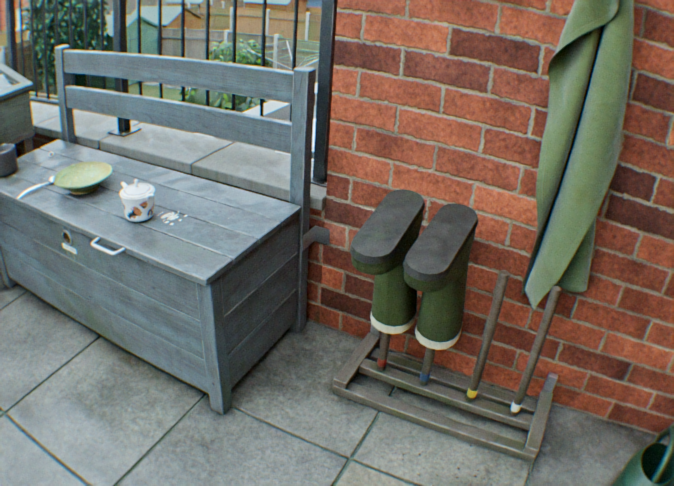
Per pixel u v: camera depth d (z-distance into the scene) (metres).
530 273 1.307
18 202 1.451
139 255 1.245
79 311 1.574
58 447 1.224
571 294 1.346
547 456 1.331
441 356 1.625
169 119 1.618
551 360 1.455
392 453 1.340
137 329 1.442
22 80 1.752
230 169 1.695
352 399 1.497
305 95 1.362
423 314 1.367
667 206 1.128
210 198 1.506
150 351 1.459
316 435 1.381
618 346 1.338
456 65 1.235
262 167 1.721
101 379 1.469
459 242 1.160
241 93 1.458
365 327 1.709
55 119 2.126
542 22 1.094
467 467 1.304
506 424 1.437
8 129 1.728
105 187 1.540
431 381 1.566
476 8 1.150
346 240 1.599
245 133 1.510
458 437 1.384
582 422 1.438
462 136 1.307
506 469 1.296
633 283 1.249
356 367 1.541
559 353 1.434
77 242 1.411
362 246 1.153
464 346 1.571
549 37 1.102
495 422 1.444
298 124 1.409
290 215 1.454
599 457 1.317
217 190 1.553
